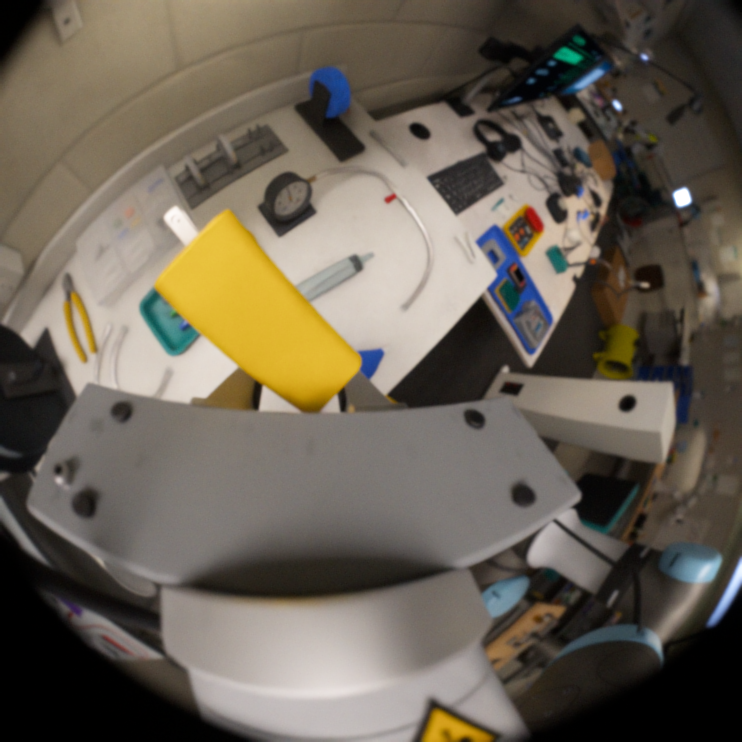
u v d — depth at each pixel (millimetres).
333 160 407
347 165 415
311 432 55
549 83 493
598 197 967
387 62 450
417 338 415
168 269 52
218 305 62
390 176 442
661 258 2978
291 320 75
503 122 812
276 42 245
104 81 95
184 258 54
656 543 840
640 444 597
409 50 439
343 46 334
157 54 128
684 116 1541
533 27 496
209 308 60
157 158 261
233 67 239
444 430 64
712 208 1868
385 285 408
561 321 1844
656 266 2437
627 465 1945
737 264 1747
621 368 1783
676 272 2804
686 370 1709
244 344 68
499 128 745
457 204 634
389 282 412
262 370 72
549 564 156
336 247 389
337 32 291
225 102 289
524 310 638
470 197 650
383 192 432
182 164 309
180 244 302
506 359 1566
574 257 830
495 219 687
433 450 57
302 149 389
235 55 221
